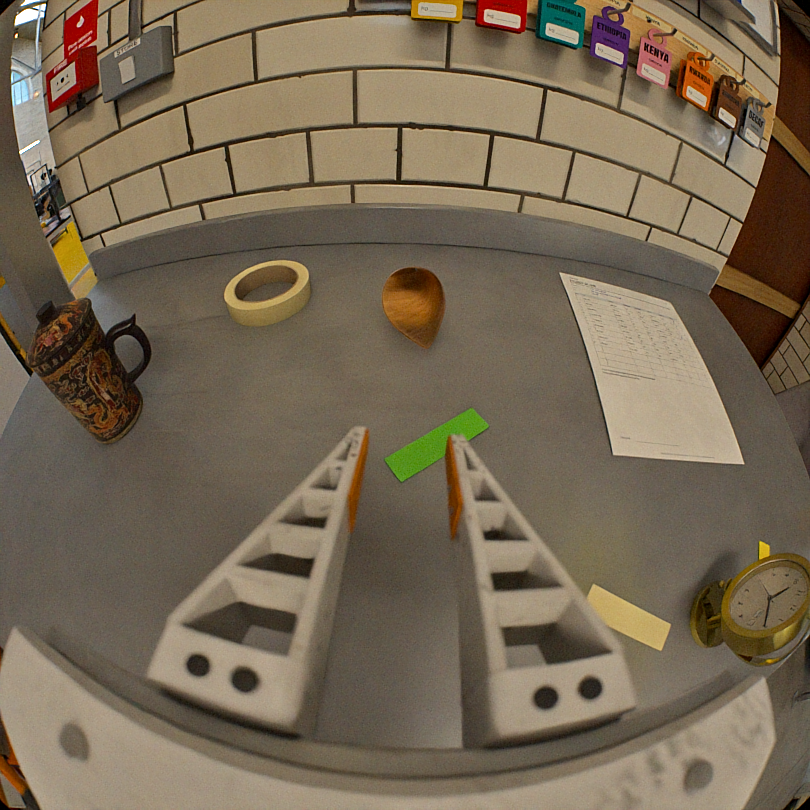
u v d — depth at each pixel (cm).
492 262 46.5
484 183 43.0
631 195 40.8
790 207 52.5
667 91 24.3
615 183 39.8
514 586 7.4
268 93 30.8
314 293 40.8
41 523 20.8
